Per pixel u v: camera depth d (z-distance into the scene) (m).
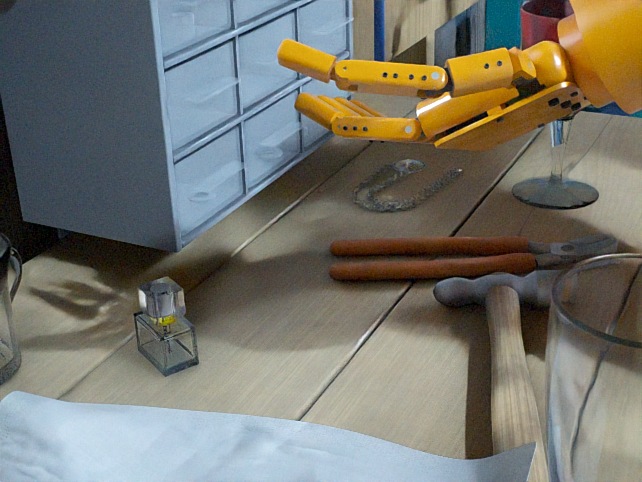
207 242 0.888
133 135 0.759
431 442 0.619
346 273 0.808
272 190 0.991
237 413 0.653
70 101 0.774
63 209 0.826
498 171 1.016
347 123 0.573
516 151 1.066
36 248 1.002
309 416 0.648
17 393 0.591
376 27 1.358
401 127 0.555
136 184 0.778
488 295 0.747
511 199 0.952
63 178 0.812
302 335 0.739
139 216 0.791
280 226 0.913
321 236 0.892
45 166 0.815
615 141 1.083
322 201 0.962
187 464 0.605
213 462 0.607
